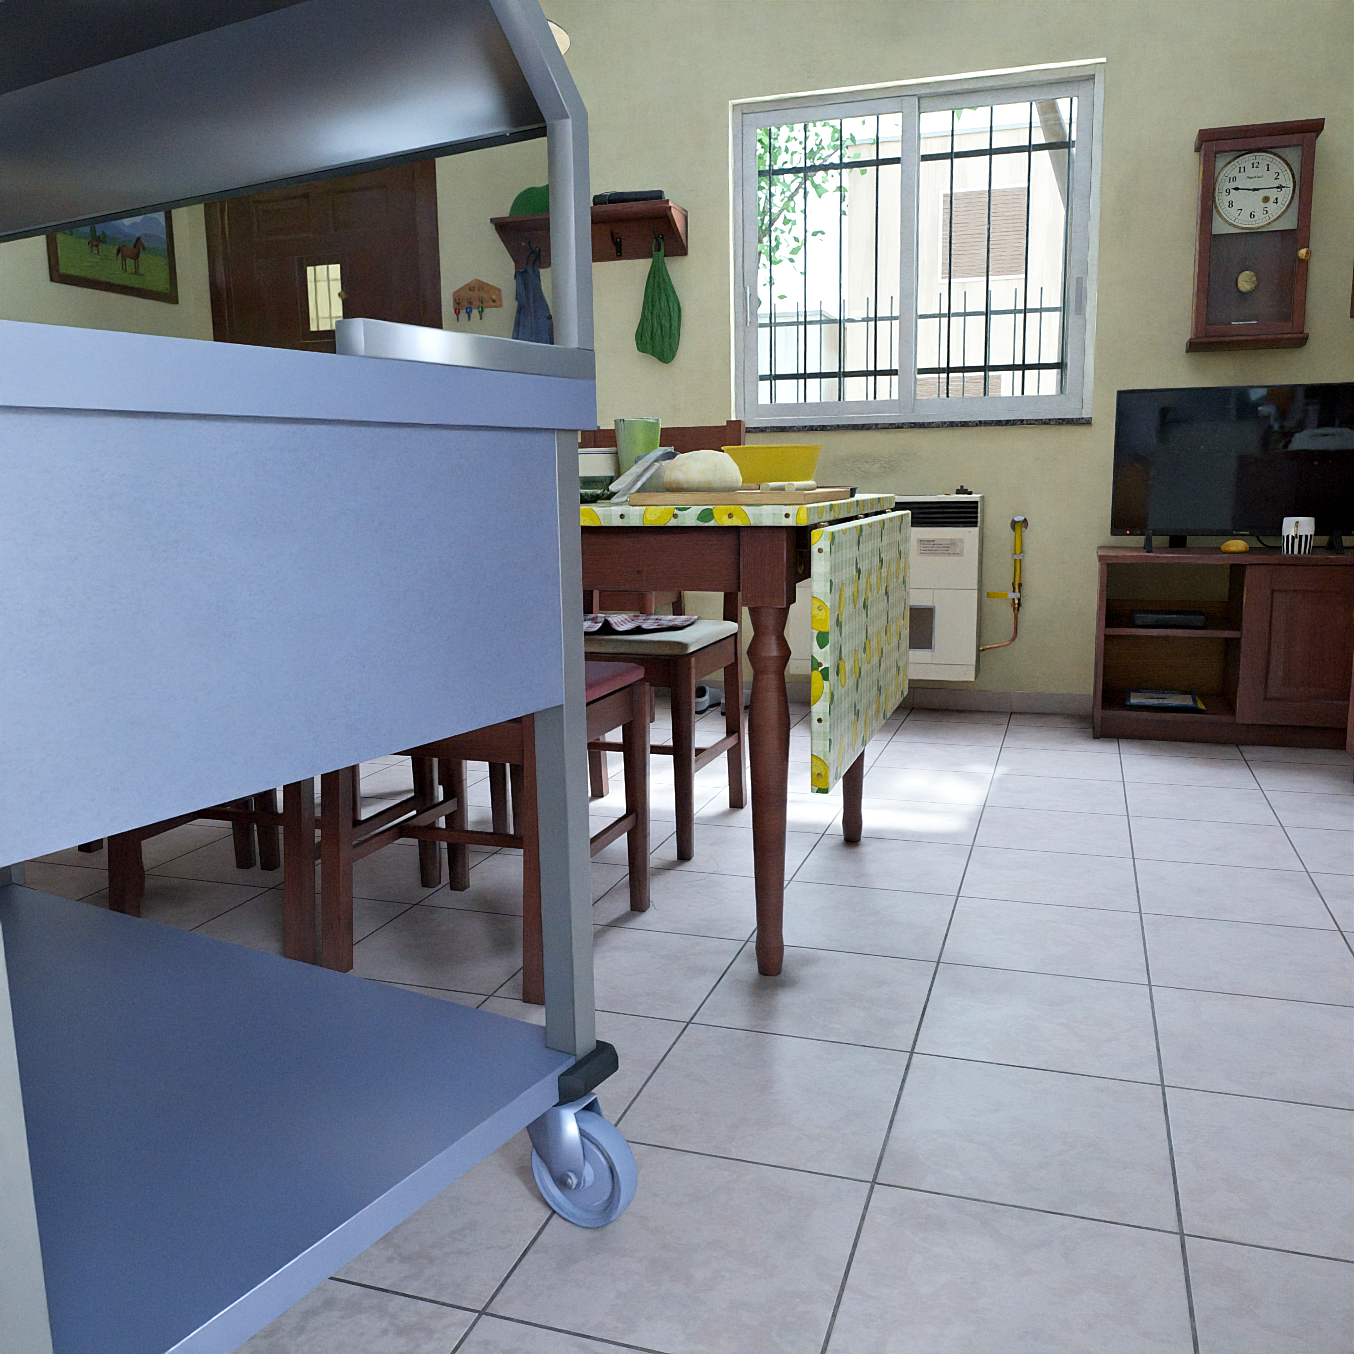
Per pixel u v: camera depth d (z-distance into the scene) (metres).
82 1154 1.101
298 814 1.975
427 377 0.989
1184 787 3.052
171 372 0.780
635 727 2.177
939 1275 1.211
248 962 1.539
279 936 2.148
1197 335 3.570
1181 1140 1.447
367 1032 1.339
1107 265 3.734
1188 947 2.032
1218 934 2.086
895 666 2.431
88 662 0.758
